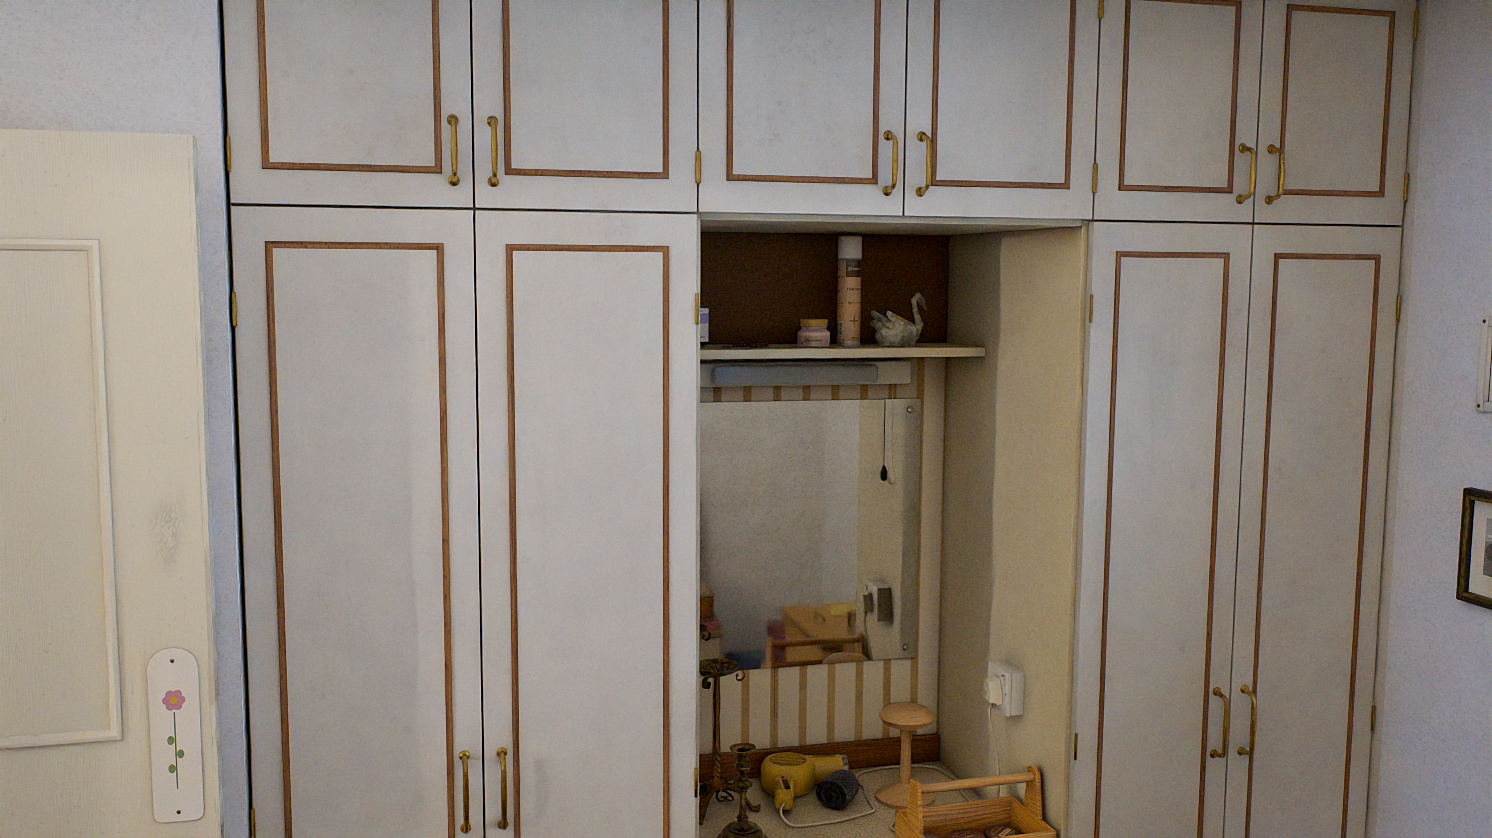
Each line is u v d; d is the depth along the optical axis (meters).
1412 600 2.424
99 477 1.759
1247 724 2.450
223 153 1.894
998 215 2.210
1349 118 2.364
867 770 2.865
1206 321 2.334
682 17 2.038
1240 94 2.302
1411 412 2.416
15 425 1.728
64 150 1.708
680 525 2.127
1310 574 2.450
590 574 2.098
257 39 1.886
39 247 1.709
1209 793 2.445
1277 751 2.474
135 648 1.797
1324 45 2.334
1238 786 2.460
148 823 1.826
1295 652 2.460
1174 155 2.282
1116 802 2.396
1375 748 2.526
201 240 1.878
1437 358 2.353
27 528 1.746
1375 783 2.528
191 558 1.802
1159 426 2.333
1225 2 2.271
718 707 2.638
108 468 1.758
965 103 2.173
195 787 1.834
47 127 1.812
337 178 1.935
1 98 1.794
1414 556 2.417
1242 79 2.300
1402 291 2.431
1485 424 2.252
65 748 1.788
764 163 2.097
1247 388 2.371
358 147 1.938
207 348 1.896
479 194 1.989
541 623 2.086
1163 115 2.268
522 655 2.084
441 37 1.950
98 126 1.828
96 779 1.802
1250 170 2.287
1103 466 2.313
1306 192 2.353
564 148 2.014
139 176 1.734
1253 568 2.416
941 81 2.158
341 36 1.915
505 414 2.035
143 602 1.793
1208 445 2.363
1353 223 2.390
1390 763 2.488
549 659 2.096
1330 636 2.477
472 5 1.957
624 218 2.049
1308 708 2.482
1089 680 2.353
